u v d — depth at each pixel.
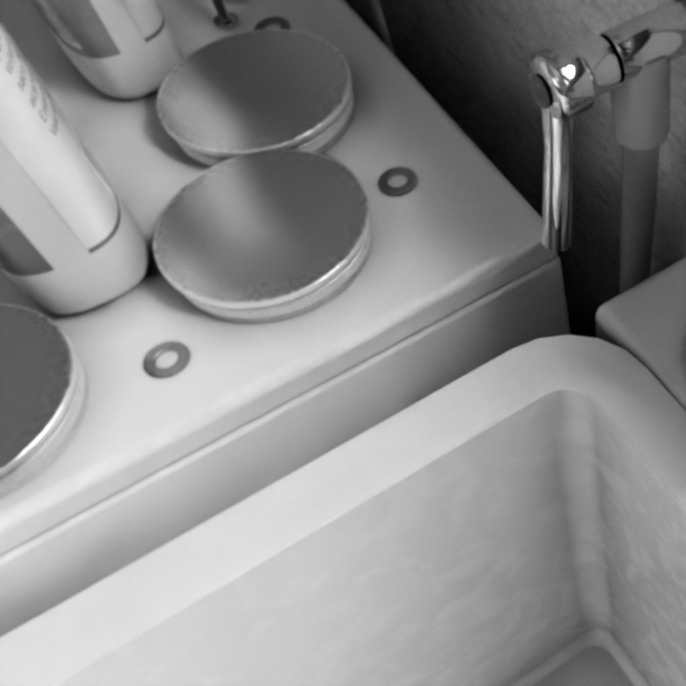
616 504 0.456
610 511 0.473
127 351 0.423
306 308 0.434
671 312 0.428
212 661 0.385
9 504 0.381
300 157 0.466
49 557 0.406
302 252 0.431
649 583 0.481
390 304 0.440
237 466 0.441
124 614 0.347
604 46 0.359
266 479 0.461
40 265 0.397
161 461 0.407
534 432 0.420
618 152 0.540
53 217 0.386
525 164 0.684
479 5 0.598
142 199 0.475
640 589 0.504
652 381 0.407
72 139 0.389
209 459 0.425
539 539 0.497
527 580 0.523
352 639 0.445
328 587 0.401
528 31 0.556
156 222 0.466
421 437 0.390
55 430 0.387
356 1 0.830
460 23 0.643
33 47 0.538
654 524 0.419
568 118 0.363
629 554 0.485
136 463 0.399
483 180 0.486
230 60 0.504
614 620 0.607
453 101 0.748
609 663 0.634
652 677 0.598
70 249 0.400
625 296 0.433
